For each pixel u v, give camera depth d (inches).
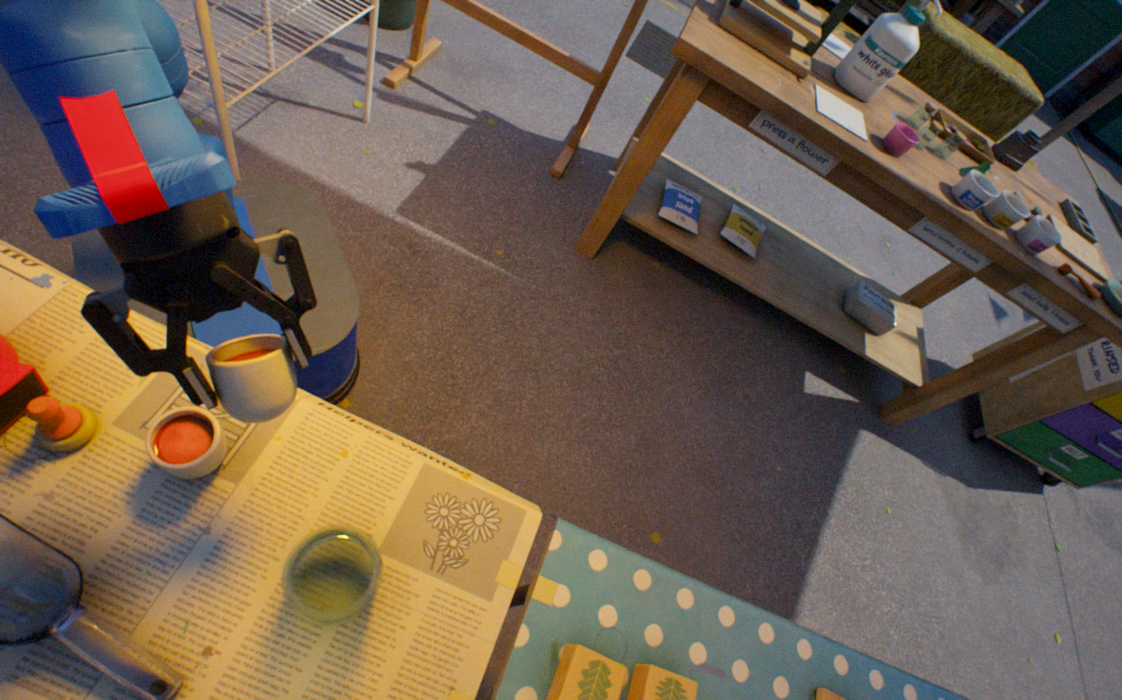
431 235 63.30
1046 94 236.21
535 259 67.52
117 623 16.39
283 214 44.09
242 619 17.74
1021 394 76.97
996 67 106.59
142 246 11.67
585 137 83.83
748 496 61.97
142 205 10.15
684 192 71.24
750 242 71.71
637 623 22.82
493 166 72.93
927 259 108.08
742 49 48.31
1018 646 66.25
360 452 22.05
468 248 64.42
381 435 23.14
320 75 69.35
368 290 56.64
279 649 17.73
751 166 98.66
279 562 19.01
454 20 86.73
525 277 65.51
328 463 21.35
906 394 74.85
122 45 10.38
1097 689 67.81
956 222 49.22
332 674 17.95
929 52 106.62
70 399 18.87
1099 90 228.14
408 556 20.79
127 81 10.54
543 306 64.37
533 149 77.76
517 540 22.72
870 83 51.56
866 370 81.95
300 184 59.86
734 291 78.98
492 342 59.29
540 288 65.54
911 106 59.01
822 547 62.32
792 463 66.97
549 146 79.45
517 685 19.94
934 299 81.84
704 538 57.13
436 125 72.78
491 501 23.13
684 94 49.88
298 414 21.83
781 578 58.18
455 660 19.60
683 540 56.09
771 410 70.06
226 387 14.71
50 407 16.52
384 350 54.03
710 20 48.92
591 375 62.09
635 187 59.97
